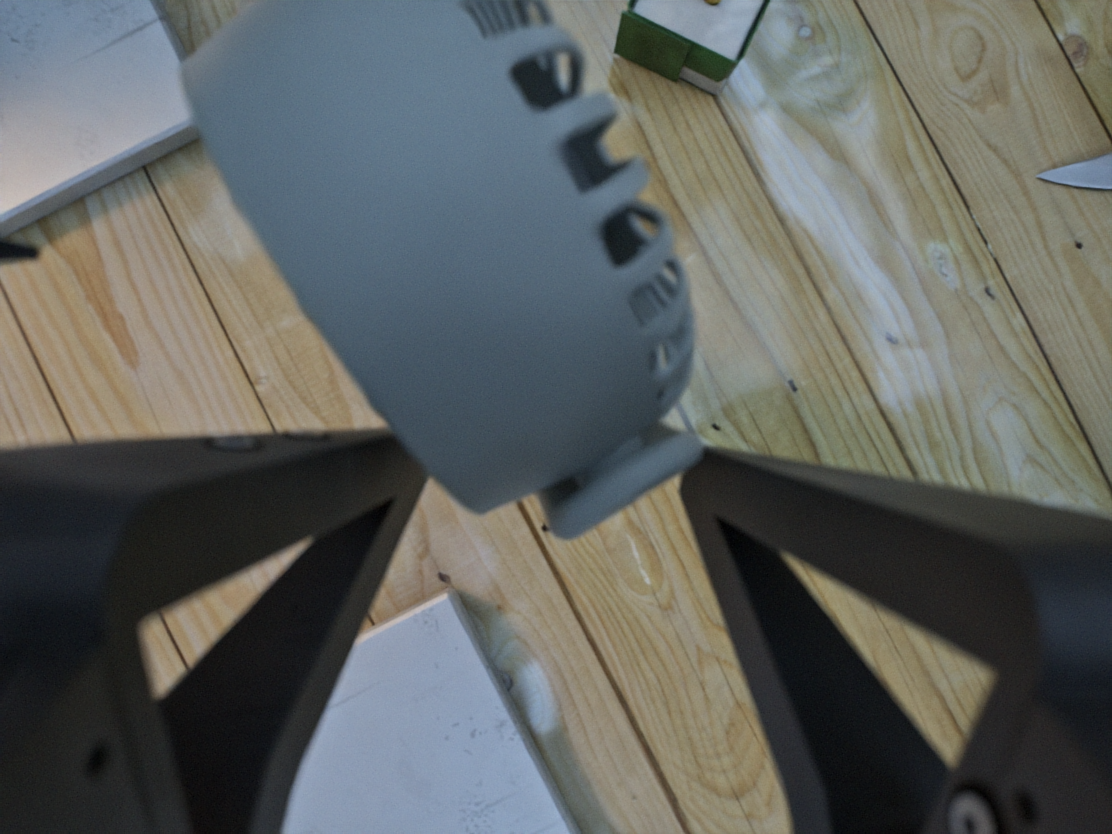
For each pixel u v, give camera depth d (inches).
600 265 2.86
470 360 2.87
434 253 2.68
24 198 9.36
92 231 9.85
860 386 10.08
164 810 2.00
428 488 9.86
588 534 9.90
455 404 2.97
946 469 10.07
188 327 9.84
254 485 2.35
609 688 9.83
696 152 10.13
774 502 3.30
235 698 2.92
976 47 10.30
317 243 2.66
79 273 9.82
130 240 9.86
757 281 10.09
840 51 10.24
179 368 9.81
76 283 9.81
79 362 9.78
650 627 9.87
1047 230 10.24
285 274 2.69
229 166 2.70
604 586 9.88
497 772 9.27
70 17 9.46
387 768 9.24
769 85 10.19
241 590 9.73
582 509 3.74
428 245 2.67
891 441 10.06
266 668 3.05
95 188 9.77
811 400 10.05
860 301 10.12
